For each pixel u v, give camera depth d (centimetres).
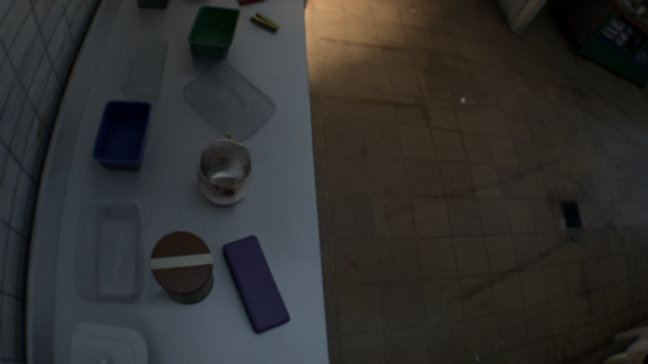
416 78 216.1
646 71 312.3
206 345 57.0
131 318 55.0
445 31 245.3
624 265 212.0
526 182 209.3
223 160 68.4
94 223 59.0
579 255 200.8
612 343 178.0
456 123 210.5
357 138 187.2
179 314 57.8
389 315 156.2
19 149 44.4
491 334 164.7
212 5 86.0
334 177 175.2
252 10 88.5
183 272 48.9
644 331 162.3
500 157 210.5
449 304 165.4
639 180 259.7
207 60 78.9
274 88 80.4
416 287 164.5
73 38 60.2
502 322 168.7
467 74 232.1
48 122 54.9
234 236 65.8
